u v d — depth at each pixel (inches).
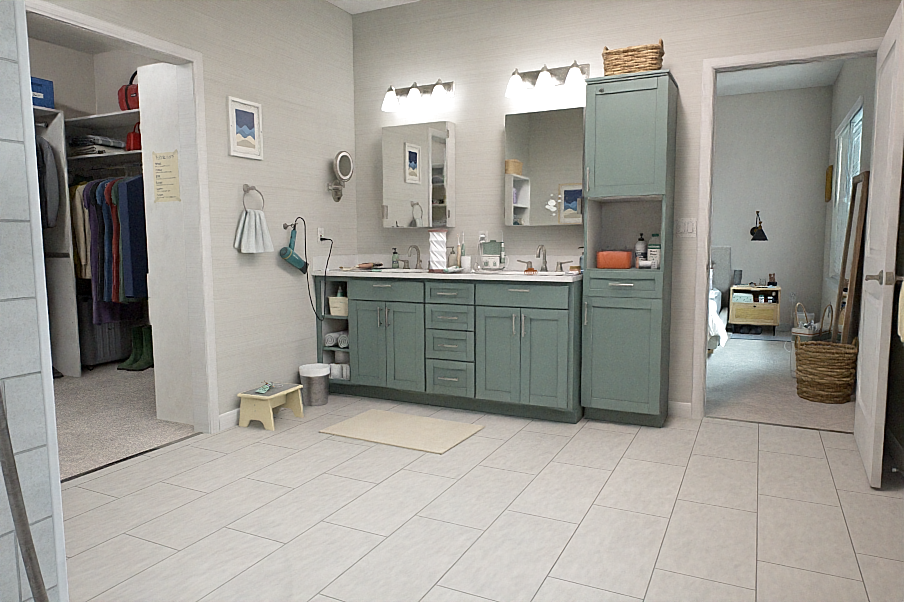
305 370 159.86
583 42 151.65
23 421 32.62
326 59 170.49
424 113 172.70
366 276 160.08
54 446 34.04
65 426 145.32
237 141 142.24
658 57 135.10
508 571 80.83
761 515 96.55
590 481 110.46
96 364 217.89
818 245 276.16
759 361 215.33
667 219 136.56
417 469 116.76
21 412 32.51
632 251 150.72
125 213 183.79
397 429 140.58
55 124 190.75
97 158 205.17
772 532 90.99
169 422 147.95
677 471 114.89
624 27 147.10
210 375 138.04
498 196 165.28
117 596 75.75
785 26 132.59
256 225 144.84
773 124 279.48
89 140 204.73
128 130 212.03
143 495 105.70
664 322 138.91
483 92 164.38
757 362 213.64
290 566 82.43
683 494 104.62
